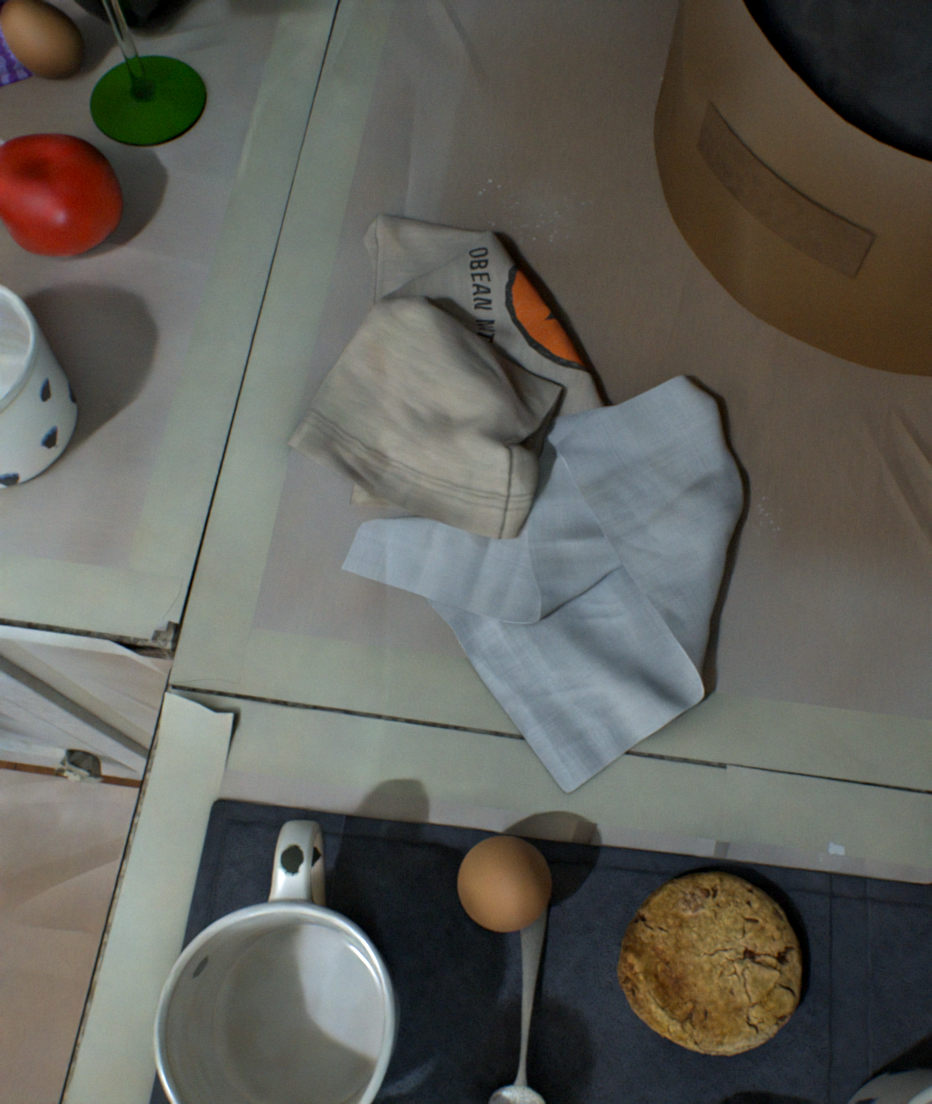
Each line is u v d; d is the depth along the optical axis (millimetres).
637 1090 495
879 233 540
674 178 653
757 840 537
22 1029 1338
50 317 648
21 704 992
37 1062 1325
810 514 602
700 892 508
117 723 1086
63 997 1352
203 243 668
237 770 550
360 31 730
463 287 634
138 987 512
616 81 715
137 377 633
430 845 534
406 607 582
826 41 484
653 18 736
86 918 1386
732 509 585
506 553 589
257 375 633
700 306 652
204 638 574
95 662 832
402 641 575
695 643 555
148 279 658
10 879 1403
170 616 579
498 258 638
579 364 623
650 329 646
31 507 603
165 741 553
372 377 620
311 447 605
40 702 968
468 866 494
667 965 498
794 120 522
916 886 528
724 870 530
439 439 588
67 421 602
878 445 618
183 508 602
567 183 685
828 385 632
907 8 442
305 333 643
